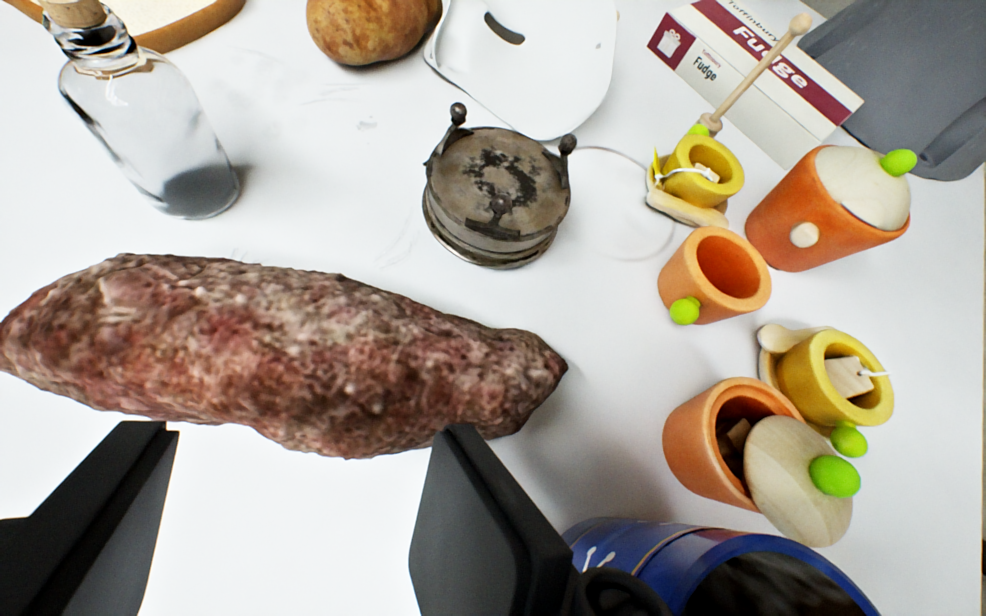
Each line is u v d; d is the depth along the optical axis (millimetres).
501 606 51
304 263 205
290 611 146
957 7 346
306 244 210
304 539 156
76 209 189
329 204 225
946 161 402
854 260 325
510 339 159
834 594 110
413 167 252
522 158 232
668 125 343
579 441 201
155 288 128
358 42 248
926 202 397
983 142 389
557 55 313
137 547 52
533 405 151
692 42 360
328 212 222
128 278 127
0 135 195
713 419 179
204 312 124
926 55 366
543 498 184
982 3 335
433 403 139
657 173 281
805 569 112
